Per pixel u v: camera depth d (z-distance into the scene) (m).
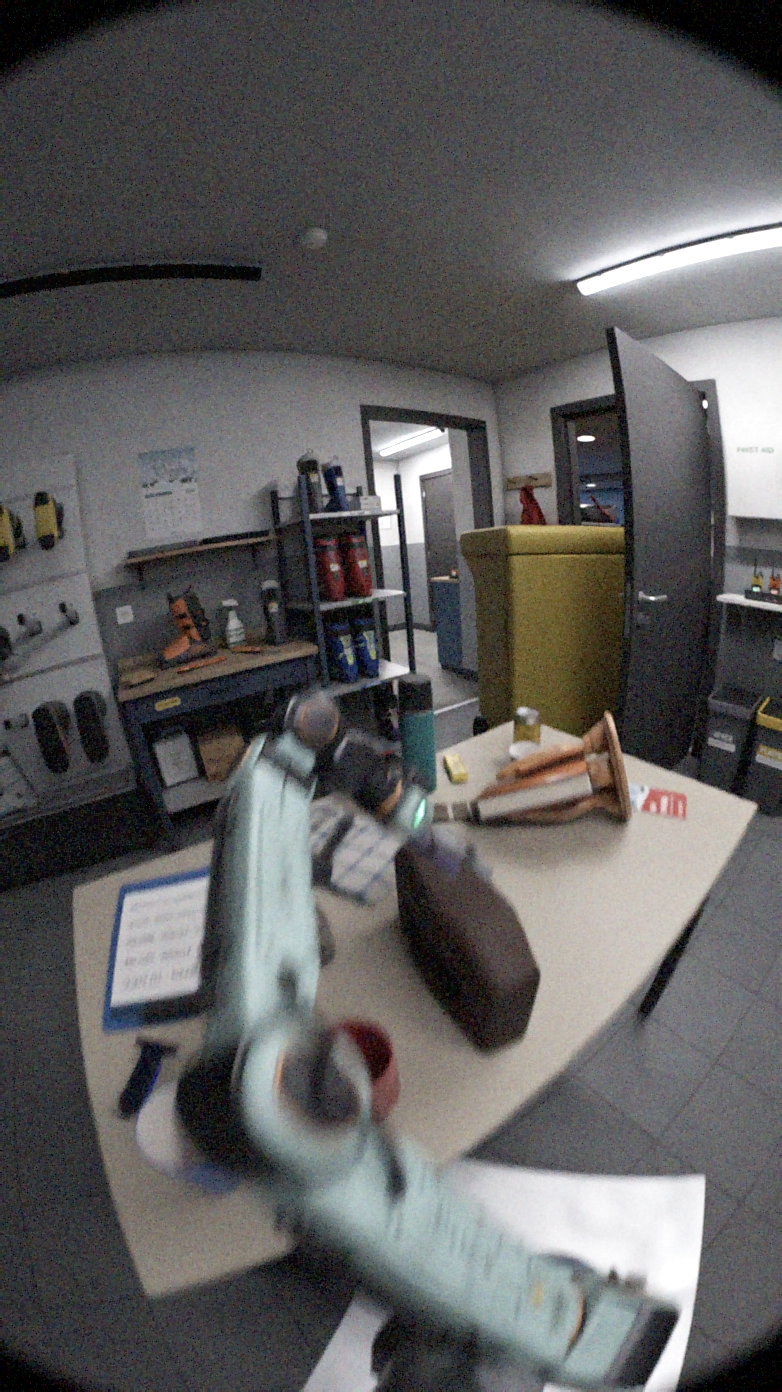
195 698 1.846
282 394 2.073
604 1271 0.141
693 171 0.437
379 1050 0.380
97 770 1.997
